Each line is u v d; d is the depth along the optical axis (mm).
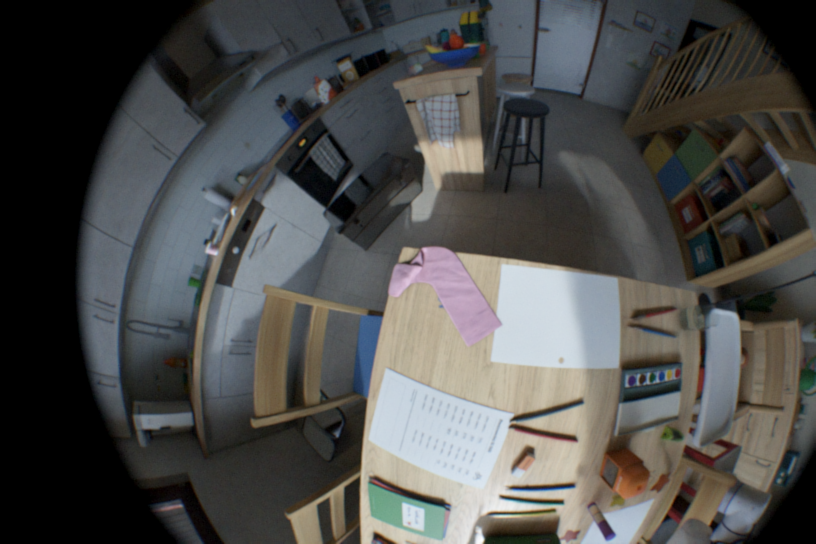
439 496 230
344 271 1338
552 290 341
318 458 743
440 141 885
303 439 843
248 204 592
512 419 276
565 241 1145
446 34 647
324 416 570
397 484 246
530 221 1229
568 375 286
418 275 391
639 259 1013
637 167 1282
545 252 1142
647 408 217
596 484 187
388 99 1473
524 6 621
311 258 1211
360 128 1328
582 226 1161
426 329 354
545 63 1521
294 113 895
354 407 660
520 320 333
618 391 254
